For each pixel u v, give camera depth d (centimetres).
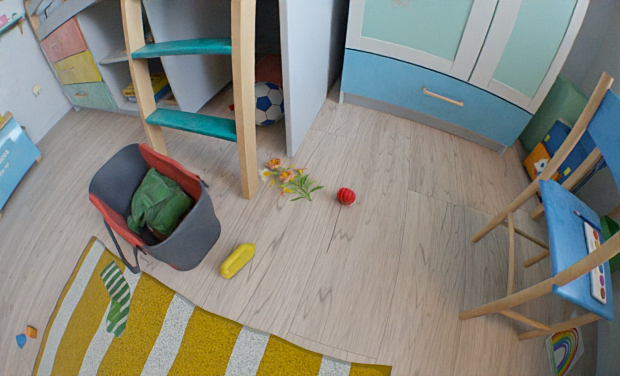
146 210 62.9
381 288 58.5
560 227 28.7
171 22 63.9
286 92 64.0
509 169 85.7
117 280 55.8
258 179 80.9
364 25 72.3
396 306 55.3
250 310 55.4
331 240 67.4
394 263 62.6
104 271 56.9
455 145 93.5
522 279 55.0
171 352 46.6
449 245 65.0
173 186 66.1
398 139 94.1
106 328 47.1
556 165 31.7
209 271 61.4
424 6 57.3
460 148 92.4
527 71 53.9
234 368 45.7
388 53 77.5
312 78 79.5
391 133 96.3
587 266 16.3
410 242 66.3
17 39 56.2
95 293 53.1
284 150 89.3
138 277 57.7
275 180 80.6
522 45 48.2
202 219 54.4
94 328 46.4
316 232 68.9
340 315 54.7
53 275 54.3
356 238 67.6
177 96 84.0
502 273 57.5
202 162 86.2
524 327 45.2
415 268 61.4
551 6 29.7
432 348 47.4
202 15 76.2
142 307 52.8
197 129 61.5
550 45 40.4
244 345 49.0
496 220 53.8
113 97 98.9
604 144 16.3
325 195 76.8
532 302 49.4
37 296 47.7
